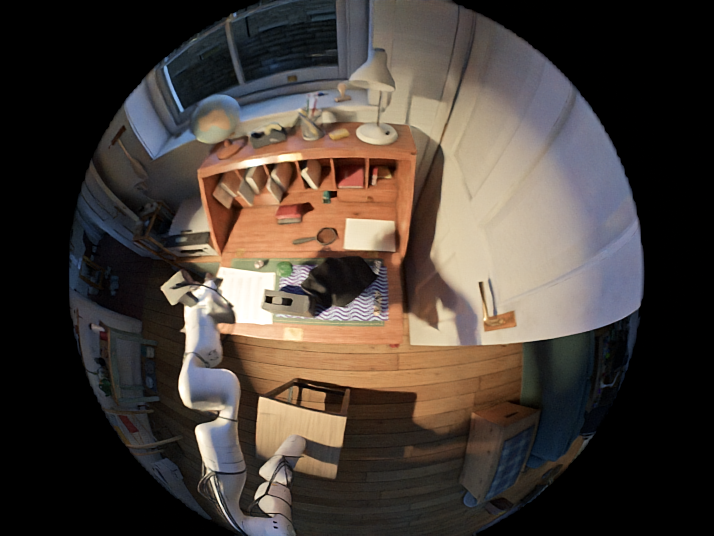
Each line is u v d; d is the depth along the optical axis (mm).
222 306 340
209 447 151
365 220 861
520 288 385
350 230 844
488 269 515
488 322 435
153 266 1604
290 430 692
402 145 589
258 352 1357
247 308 736
